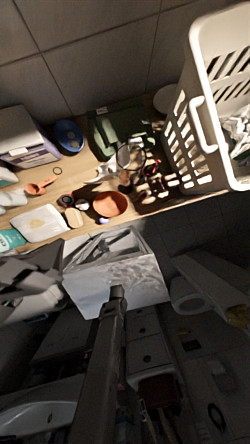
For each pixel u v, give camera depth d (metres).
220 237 1.380
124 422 0.637
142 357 0.811
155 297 0.446
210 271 0.974
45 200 0.366
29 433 0.709
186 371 0.858
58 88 0.245
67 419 0.710
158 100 0.312
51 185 0.356
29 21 0.160
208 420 0.654
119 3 0.167
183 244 1.376
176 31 0.213
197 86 0.162
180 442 0.552
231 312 0.627
